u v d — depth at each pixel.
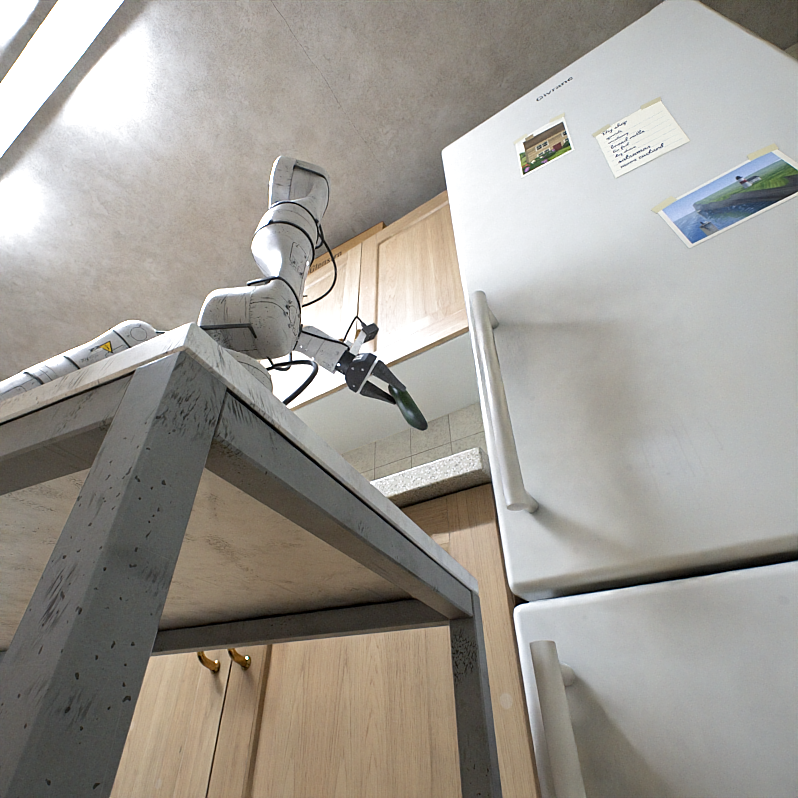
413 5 1.420
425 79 1.576
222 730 0.675
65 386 0.207
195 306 2.368
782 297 0.485
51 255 2.122
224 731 0.672
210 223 1.999
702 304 0.532
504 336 0.684
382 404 1.478
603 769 0.372
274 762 0.603
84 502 0.148
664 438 0.479
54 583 0.131
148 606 0.137
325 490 0.250
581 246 0.691
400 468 1.518
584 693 0.405
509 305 0.713
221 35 1.476
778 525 0.390
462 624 0.432
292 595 0.461
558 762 0.343
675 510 0.439
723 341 0.496
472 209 0.914
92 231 2.026
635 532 0.449
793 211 0.528
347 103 1.633
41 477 0.210
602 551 0.457
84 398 0.195
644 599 0.416
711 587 0.393
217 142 1.734
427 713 0.527
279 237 0.644
